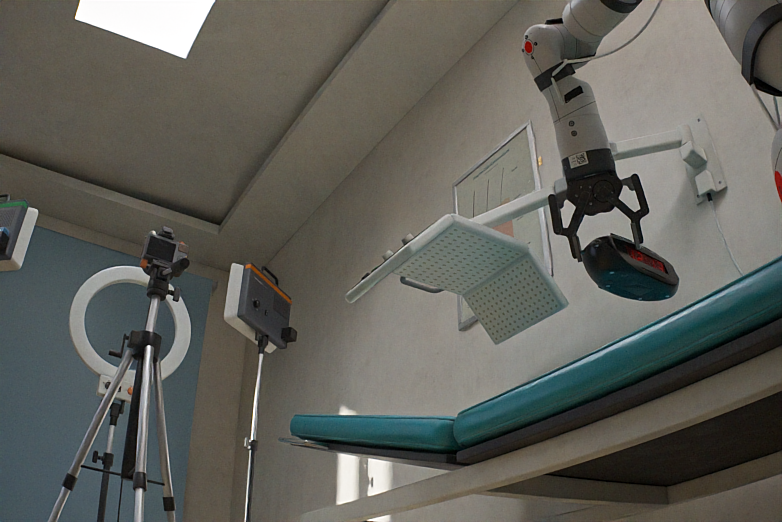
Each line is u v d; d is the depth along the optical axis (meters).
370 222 3.181
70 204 3.784
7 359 3.267
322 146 3.390
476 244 1.697
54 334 3.501
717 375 0.665
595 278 0.894
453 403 2.197
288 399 3.445
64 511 3.115
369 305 2.938
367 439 1.199
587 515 1.397
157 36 2.839
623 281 0.889
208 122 3.418
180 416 3.765
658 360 0.699
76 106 3.242
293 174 3.590
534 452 0.879
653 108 1.764
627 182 0.895
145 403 1.459
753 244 1.369
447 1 2.582
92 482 3.283
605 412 0.772
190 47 2.915
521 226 2.147
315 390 3.179
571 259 1.904
